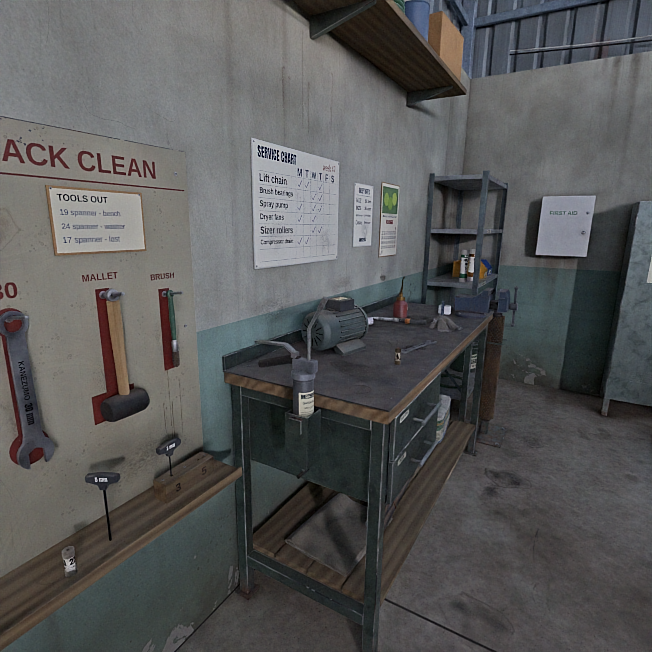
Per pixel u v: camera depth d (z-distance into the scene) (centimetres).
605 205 329.4
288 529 167.3
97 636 113.5
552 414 321.1
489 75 364.7
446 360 161.1
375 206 229.4
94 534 99.2
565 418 314.7
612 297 338.7
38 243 85.0
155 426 116.1
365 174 214.2
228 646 141.5
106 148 94.4
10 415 84.7
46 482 92.6
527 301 370.9
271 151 147.9
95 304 96.9
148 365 111.5
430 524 200.7
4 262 80.4
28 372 84.6
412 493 190.9
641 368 301.0
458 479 236.8
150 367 112.2
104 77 96.0
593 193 331.8
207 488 117.0
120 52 98.4
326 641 143.6
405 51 188.6
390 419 114.2
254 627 148.3
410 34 171.8
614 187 324.3
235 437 147.0
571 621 152.1
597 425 304.1
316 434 121.3
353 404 117.4
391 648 141.5
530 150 347.7
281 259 161.0
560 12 330.8
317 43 164.4
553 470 246.8
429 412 149.6
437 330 198.8
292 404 130.9
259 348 154.6
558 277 355.2
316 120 170.6
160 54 107.2
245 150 137.9
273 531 166.1
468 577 170.6
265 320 158.8
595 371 354.9
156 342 112.8
